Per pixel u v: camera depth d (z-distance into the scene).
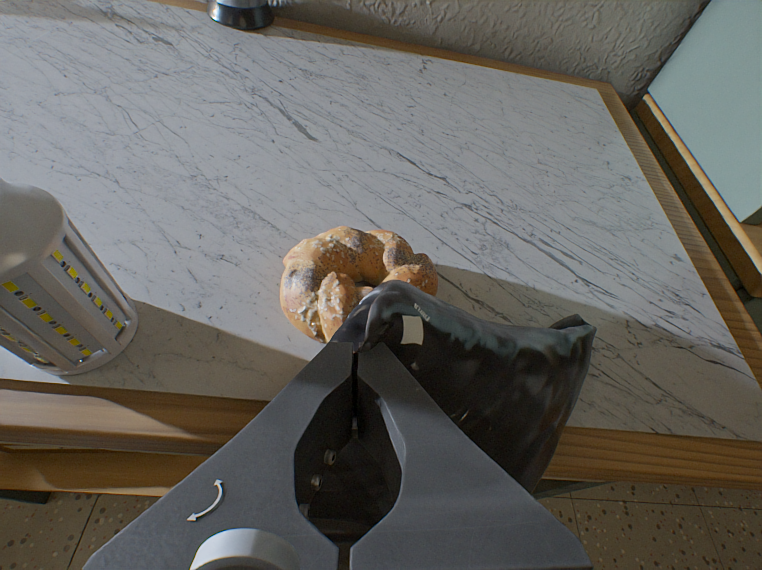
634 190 0.355
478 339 0.168
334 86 0.371
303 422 0.096
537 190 0.330
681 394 0.235
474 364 0.161
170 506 0.073
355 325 0.191
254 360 0.203
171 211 0.250
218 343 0.205
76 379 0.183
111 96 0.307
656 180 0.376
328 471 0.167
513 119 0.392
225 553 0.053
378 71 0.403
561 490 0.433
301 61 0.388
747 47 0.369
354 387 0.127
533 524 0.072
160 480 0.690
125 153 0.273
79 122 0.284
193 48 0.368
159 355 0.196
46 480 0.662
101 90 0.309
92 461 0.689
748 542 1.062
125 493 0.670
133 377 0.188
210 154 0.288
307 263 0.216
